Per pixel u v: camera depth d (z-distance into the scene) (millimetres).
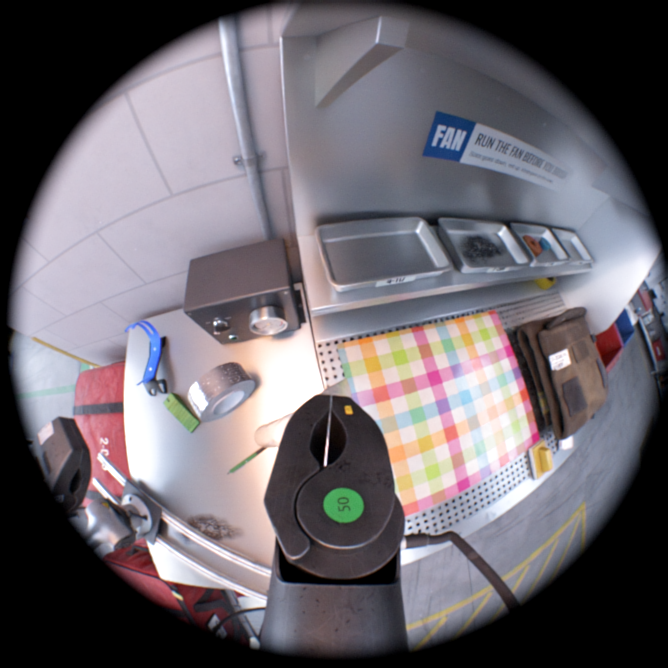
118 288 404
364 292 371
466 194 379
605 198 355
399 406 478
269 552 322
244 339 509
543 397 471
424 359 526
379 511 77
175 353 489
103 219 241
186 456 393
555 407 429
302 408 148
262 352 510
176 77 118
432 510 394
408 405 480
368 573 57
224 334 459
